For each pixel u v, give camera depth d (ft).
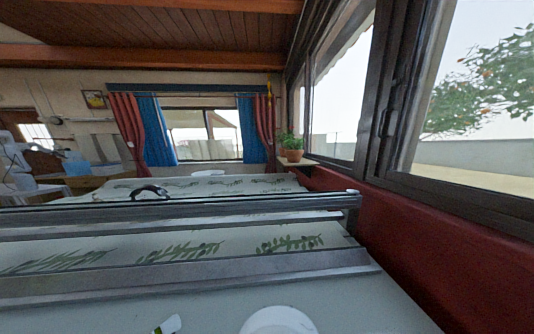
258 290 0.920
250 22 3.715
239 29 3.934
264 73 6.400
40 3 3.122
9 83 5.746
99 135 6.295
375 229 1.433
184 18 3.561
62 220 1.232
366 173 1.678
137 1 2.736
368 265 1.041
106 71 5.894
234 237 1.445
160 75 6.093
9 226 1.198
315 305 0.829
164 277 0.946
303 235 1.455
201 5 2.839
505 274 0.656
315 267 1.017
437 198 0.997
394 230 1.219
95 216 1.256
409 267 1.106
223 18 3.584
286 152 3.082
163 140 6.442
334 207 1.422
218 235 1.482
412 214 1.024
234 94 6.255
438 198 0.991
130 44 4.432
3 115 6.498
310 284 0.952
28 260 1.200
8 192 4.118
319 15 2.622
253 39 4.321
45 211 1.206
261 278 0.956
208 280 0.949
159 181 3.223
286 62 5.069
